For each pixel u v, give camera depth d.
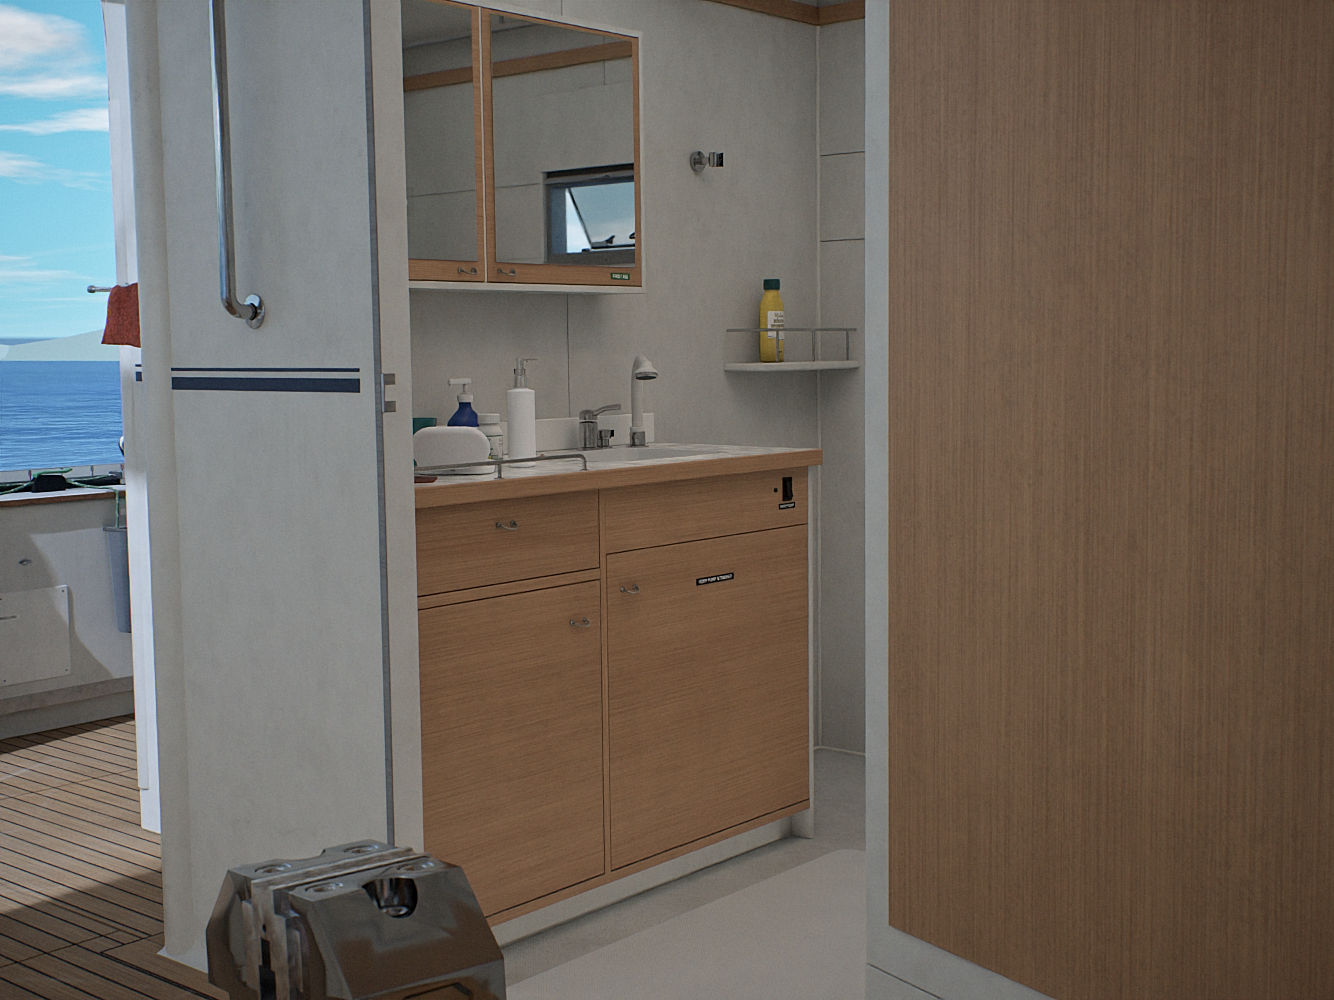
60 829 3.846
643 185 3.653
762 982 2.866
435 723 2.829
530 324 3.602
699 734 3.373
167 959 3.017
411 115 3.143
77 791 4.173
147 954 3.044
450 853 2.871
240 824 2.899
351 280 2.590
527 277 3.399
